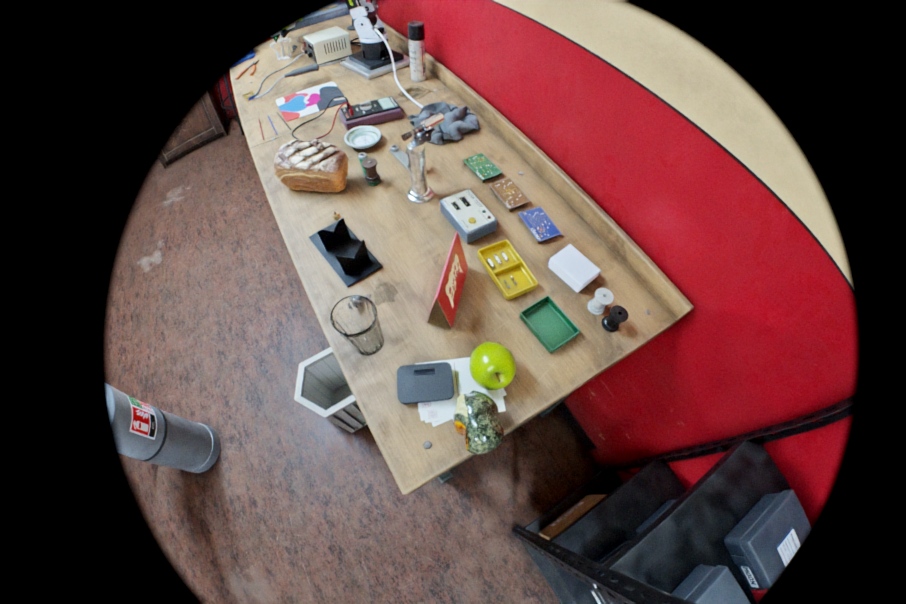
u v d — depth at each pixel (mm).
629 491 903
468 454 533
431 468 519
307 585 1122
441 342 610
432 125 624
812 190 353
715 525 545
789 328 479
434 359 595
